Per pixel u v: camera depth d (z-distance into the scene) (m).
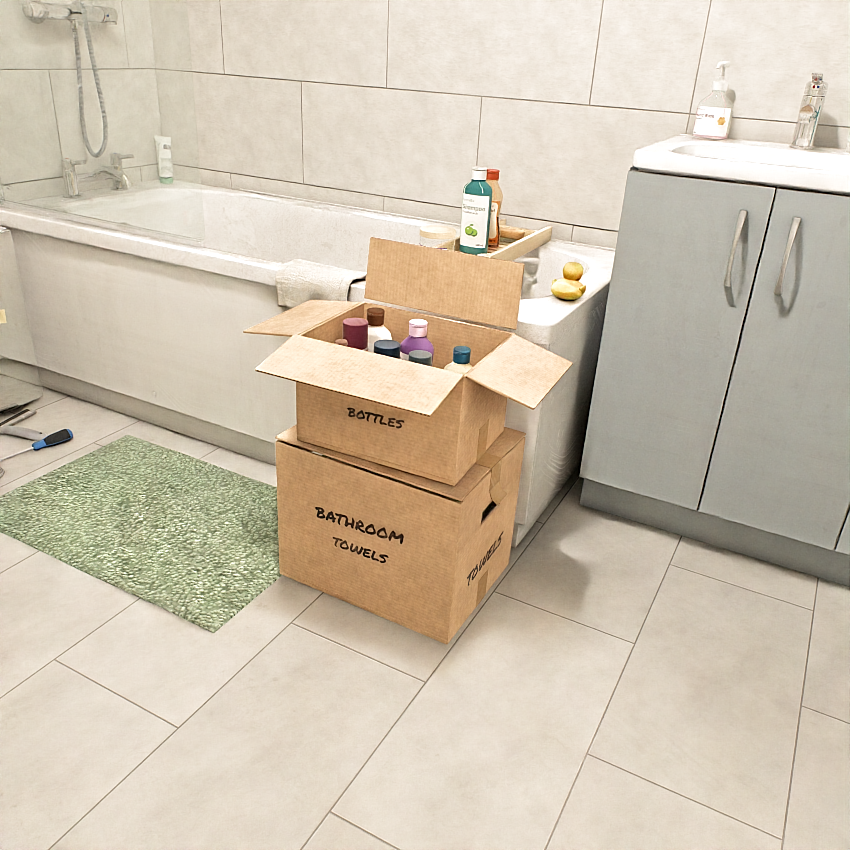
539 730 1.296
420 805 1.158
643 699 1.369
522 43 1.973
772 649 1.501
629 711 1.342
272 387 1.902
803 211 1.407
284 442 1.505
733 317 1.535
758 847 1.123
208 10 2.382
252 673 1.380
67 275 2.115
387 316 1.564
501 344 1.402
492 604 1.581
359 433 1.398
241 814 1.131
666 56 1.827
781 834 1.143
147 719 1.277
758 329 1.521
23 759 1.197
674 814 1.165
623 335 1.658
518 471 1.580
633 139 1.932
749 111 1.788
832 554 1.680
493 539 1.552
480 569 1.526
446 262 1.478
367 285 1.566
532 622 1.538
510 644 1.478
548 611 1.570
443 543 1.376
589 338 1.773
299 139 2.399
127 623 1.480
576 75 1.940
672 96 1.853
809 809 1.184
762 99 1.767
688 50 1.801
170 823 1.112
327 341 1.476
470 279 1.468
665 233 1.537
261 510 1.841
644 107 1.892
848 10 1.631
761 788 1.214
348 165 2.350
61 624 1.469
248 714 1.297
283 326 1.444
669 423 1.683
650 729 1.309
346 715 1.305
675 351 1.617
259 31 2.324
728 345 1.560
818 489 1.582
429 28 2.073
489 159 2.130
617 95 1.911
